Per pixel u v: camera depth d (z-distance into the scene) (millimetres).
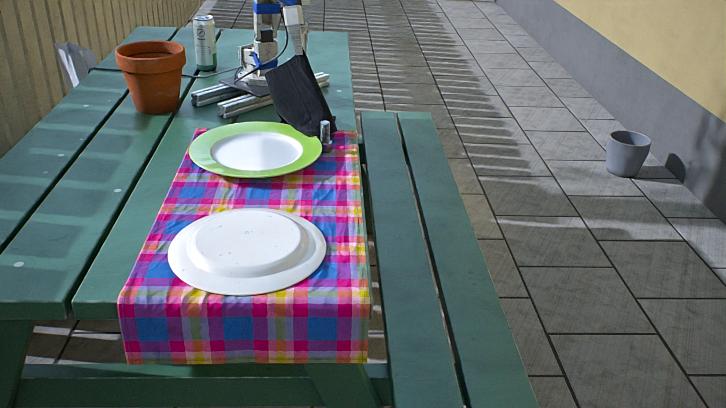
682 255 2394
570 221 2580
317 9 5629
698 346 1952
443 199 1802
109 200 1146
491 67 4350
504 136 3316
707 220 2633
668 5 3061
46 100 2444
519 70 4318
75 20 2726
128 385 1221
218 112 1508
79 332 1895
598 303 2116
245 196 1177
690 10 2875
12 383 1155
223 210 1129
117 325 1926
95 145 1343
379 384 1250
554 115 3609
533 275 2241
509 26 5381
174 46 1532
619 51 3563
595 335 1978
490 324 1337
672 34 3022
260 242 1003
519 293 2146
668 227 2570
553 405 1720
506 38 5034
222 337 932
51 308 902
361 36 4908
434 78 4101
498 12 5818
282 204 1157
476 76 4172
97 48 2980
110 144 1351
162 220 1092
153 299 905
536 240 2443
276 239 1013
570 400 1738
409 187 1857
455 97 3800
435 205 1770
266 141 1374
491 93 3890
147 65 1419
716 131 2669
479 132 3350
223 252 975
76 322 1933
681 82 2940
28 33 2289
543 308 2081
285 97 1394
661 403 1741
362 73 4129
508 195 2753
